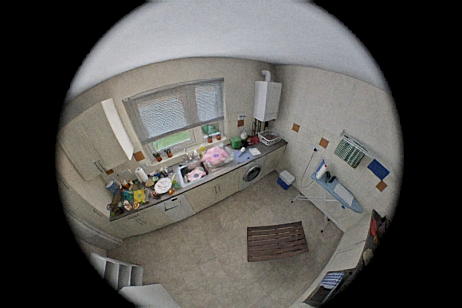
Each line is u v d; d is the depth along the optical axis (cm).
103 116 61.2
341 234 124.8
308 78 124.5
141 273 90.2
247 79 155.2
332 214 151.9
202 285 97.3
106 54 21.8
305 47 47.9
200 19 26.2
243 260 129.6
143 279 84.3
